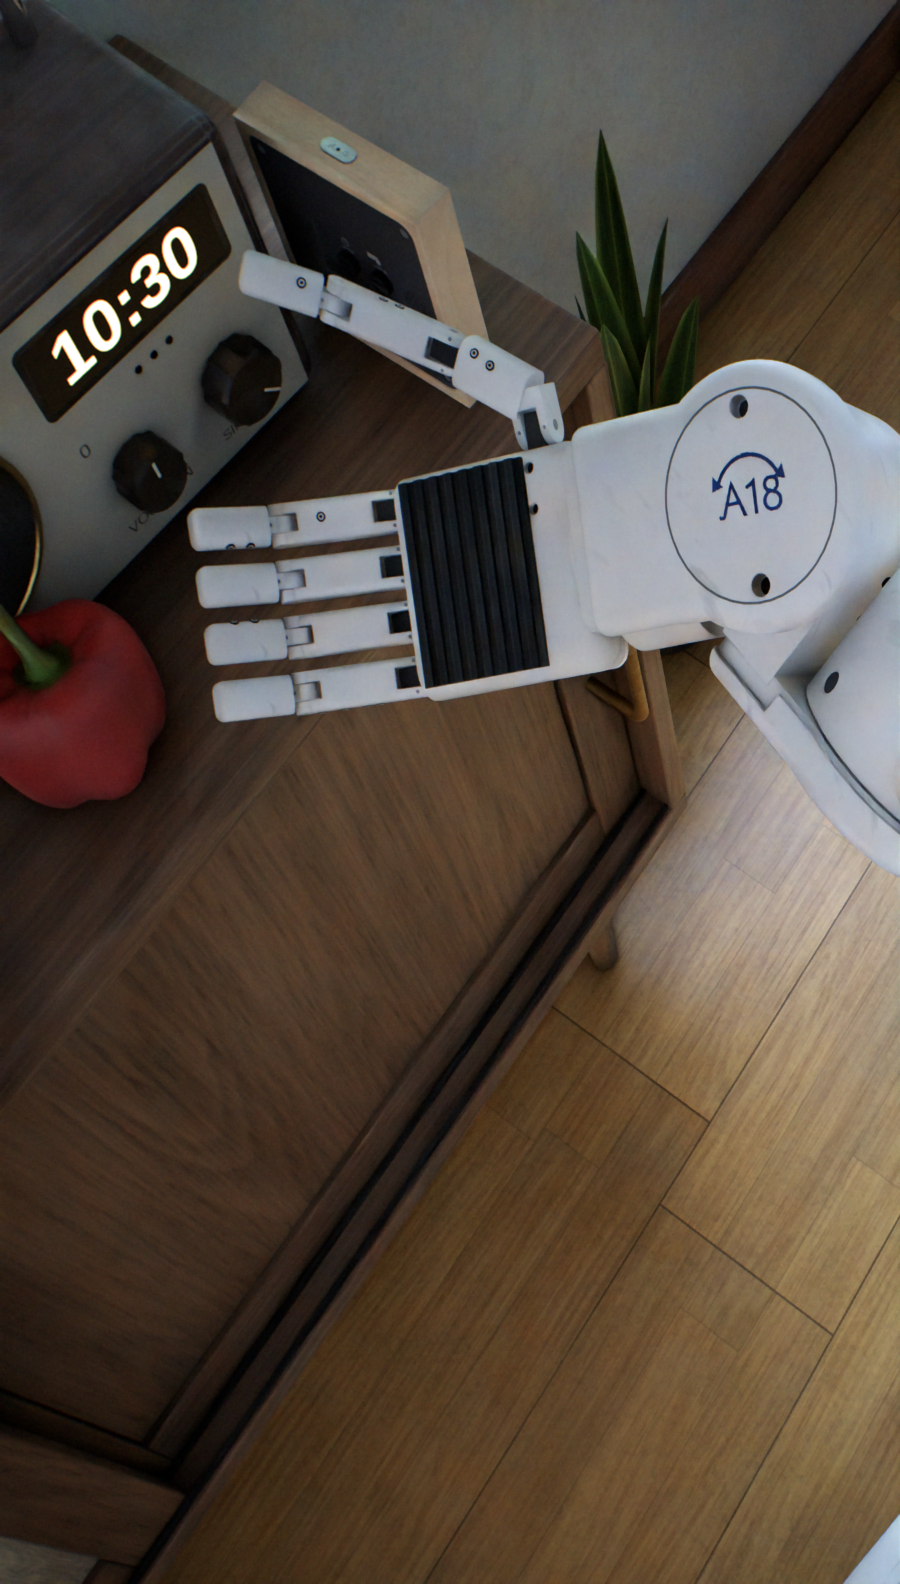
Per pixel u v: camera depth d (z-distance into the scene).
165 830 0.777
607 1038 1.500
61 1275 0.916
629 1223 1.434
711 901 1.557
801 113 1.844
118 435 0.773
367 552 0.646
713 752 1.620
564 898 1.306
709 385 0.547
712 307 1.837
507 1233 1.428
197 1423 1.141
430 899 1.111
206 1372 1.118
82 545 0.787
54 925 0.756
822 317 1.841
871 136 1.951
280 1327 1.175
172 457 0.786
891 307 1.849
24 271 0.696
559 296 1.572
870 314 1.844
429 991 1.175
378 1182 1.218
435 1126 1.236
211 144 0.738
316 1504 1.337
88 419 0.753
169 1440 1.114
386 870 1.039
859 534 0.540
